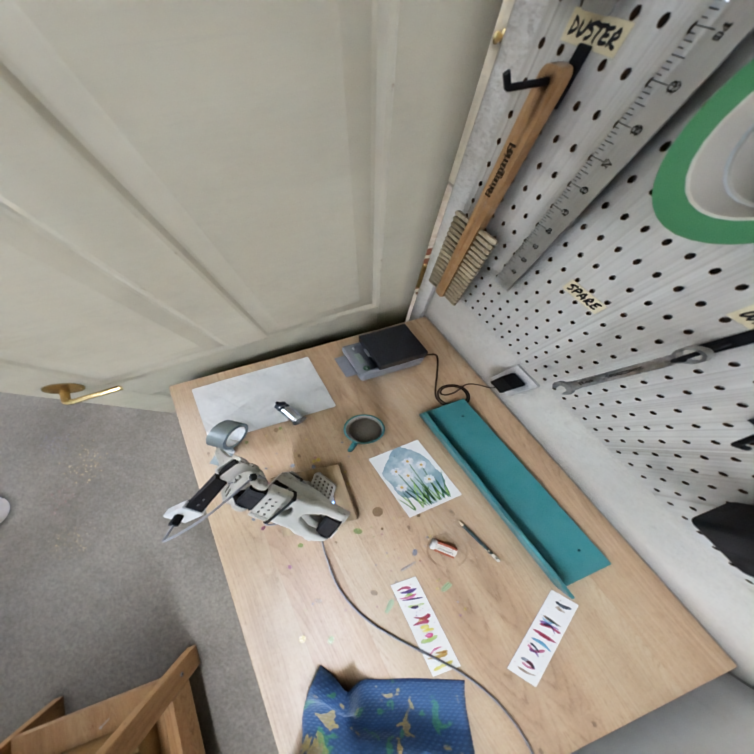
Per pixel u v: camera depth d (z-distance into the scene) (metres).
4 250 0.293
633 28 0.175
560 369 0.388
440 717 0.403
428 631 0.448
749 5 0.134
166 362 0.641
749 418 0.231
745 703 0.410
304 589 0.477
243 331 0.613
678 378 0.262
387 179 0.366
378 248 0.499
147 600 1.147
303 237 0.415
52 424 1.502
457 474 0.557
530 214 0.303
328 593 0.473
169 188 0.290
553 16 0.204
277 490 0.363
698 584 0.408
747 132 0.130
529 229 0.314
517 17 0.230
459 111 0.313
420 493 0.542
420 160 0.355
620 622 0.450
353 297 0.637
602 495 0.493
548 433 0.536
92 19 0.179
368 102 0.280
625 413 0.334
